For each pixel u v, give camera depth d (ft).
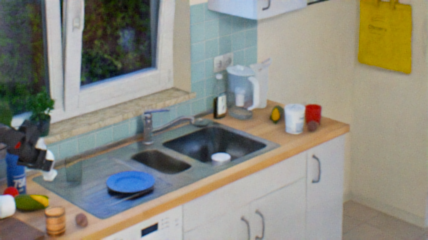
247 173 10.967
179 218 10.265
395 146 15.440
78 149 11.428
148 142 11.840
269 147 11.636
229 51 13.329
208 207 10.639
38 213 9.729
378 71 15.478
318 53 15.043
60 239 9.081
